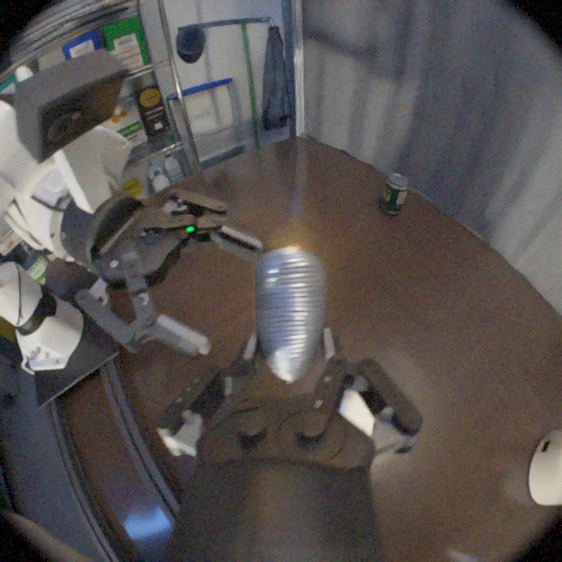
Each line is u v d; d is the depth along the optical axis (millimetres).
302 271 163
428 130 579
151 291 564
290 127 1740
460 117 473
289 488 54
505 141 395
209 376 141
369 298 523
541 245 435
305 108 938
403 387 406
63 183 139
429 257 582
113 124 868
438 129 553
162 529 258
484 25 222
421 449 332
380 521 264
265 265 167
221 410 403
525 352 399
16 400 1102
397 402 106
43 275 878
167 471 323
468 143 497
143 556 212
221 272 586
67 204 151
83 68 69
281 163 880
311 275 166
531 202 416
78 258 157
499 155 434
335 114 834
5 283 253
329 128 905
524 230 475
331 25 539
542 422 291
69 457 289
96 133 143
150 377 439
